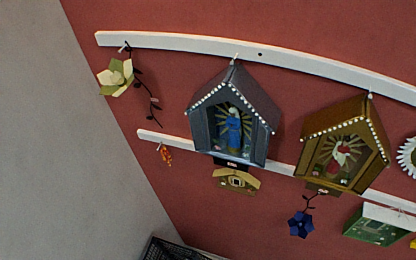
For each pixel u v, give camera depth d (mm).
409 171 602
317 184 708
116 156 965
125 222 1173
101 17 507
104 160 899
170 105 739
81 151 767
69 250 826
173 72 620
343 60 447
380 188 747
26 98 508
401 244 1006
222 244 1860
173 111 760
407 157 560
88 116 747
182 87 660
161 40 518
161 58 588
